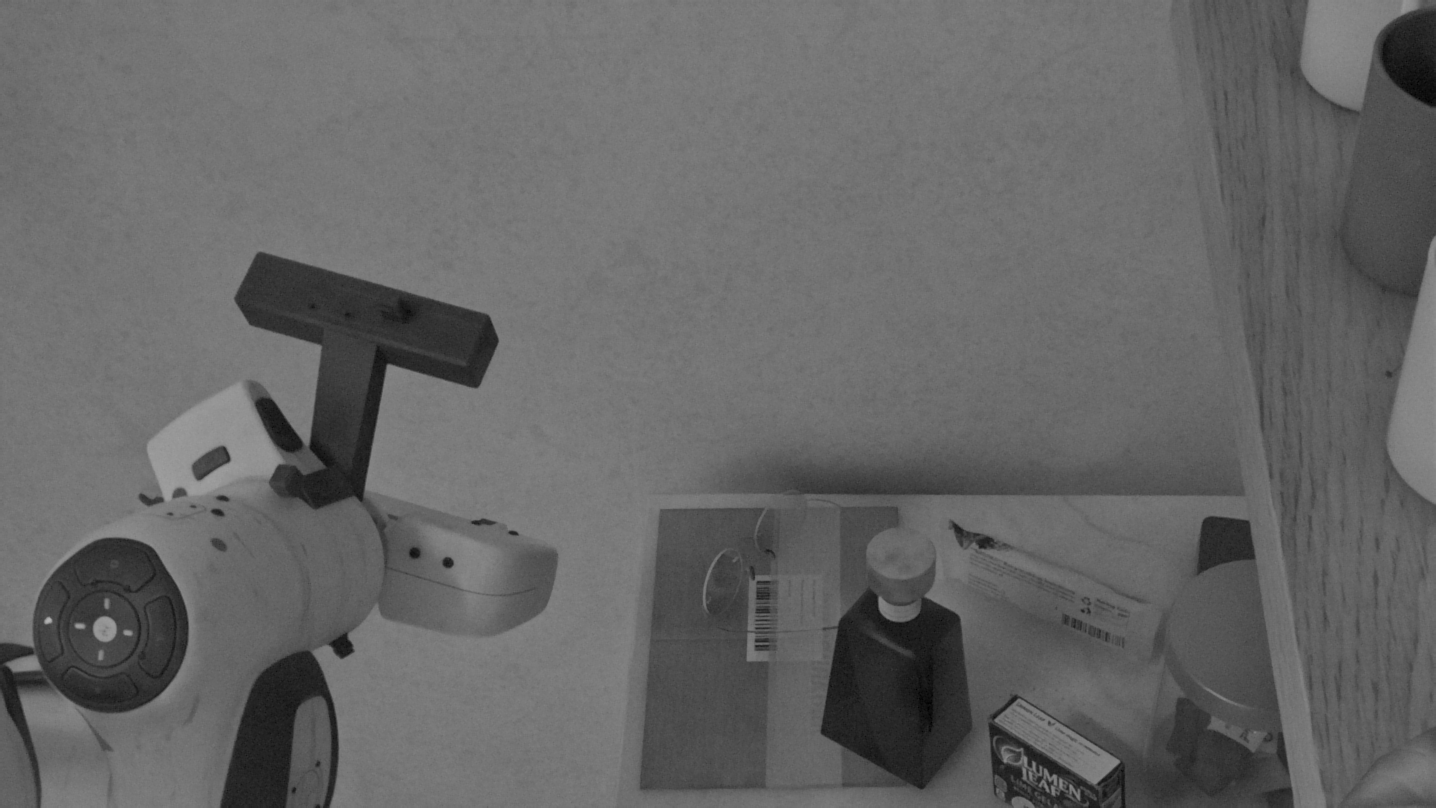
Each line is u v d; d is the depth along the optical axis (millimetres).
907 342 1339
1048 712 1273
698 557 1353
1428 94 818
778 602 1327
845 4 1135
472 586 981
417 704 1667
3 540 1507
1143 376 1362
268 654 853
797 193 1241
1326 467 751
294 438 945
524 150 1217
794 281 1298
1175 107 1188
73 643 797
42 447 1427
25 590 1554
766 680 1284
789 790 1234
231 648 820
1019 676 1292
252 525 854
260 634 839
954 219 1256
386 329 943
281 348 1349
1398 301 812
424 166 1228
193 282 1303
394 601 989
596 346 1345
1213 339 1335
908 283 1298
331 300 950
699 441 1416
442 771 1744
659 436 1413
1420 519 734
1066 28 1146
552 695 1655
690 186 1238
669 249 1278
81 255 1286
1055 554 1360
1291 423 767
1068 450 1420
